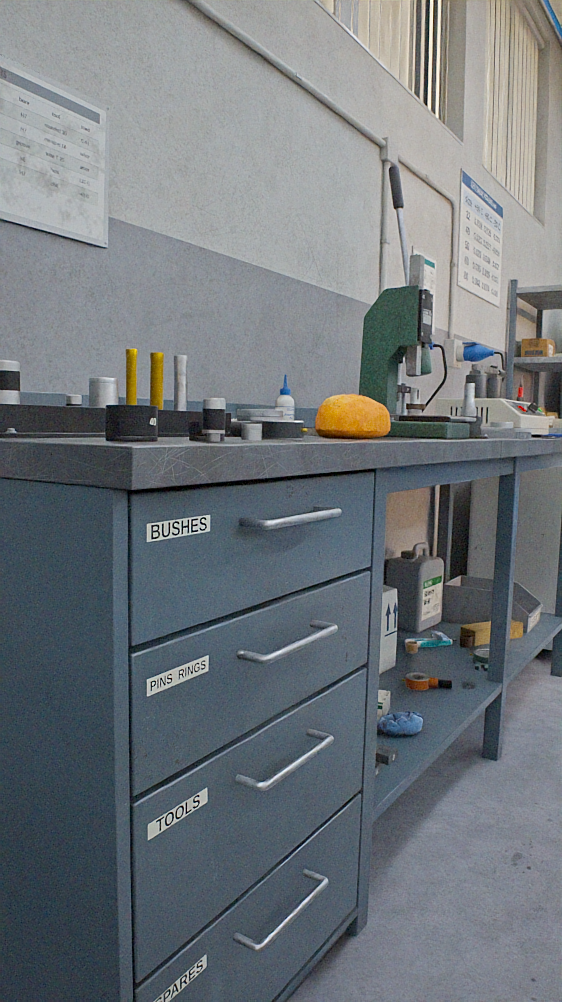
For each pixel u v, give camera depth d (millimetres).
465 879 1427
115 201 1366
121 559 691
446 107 2908
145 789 744
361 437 1251
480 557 2930
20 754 788
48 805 768
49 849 774
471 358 2813
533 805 1720
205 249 1599
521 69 3668
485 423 2167
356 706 1154
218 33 1574
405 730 1570
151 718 744
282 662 953
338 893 1156
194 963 838
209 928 860
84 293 1323
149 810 751
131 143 1387
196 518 781
